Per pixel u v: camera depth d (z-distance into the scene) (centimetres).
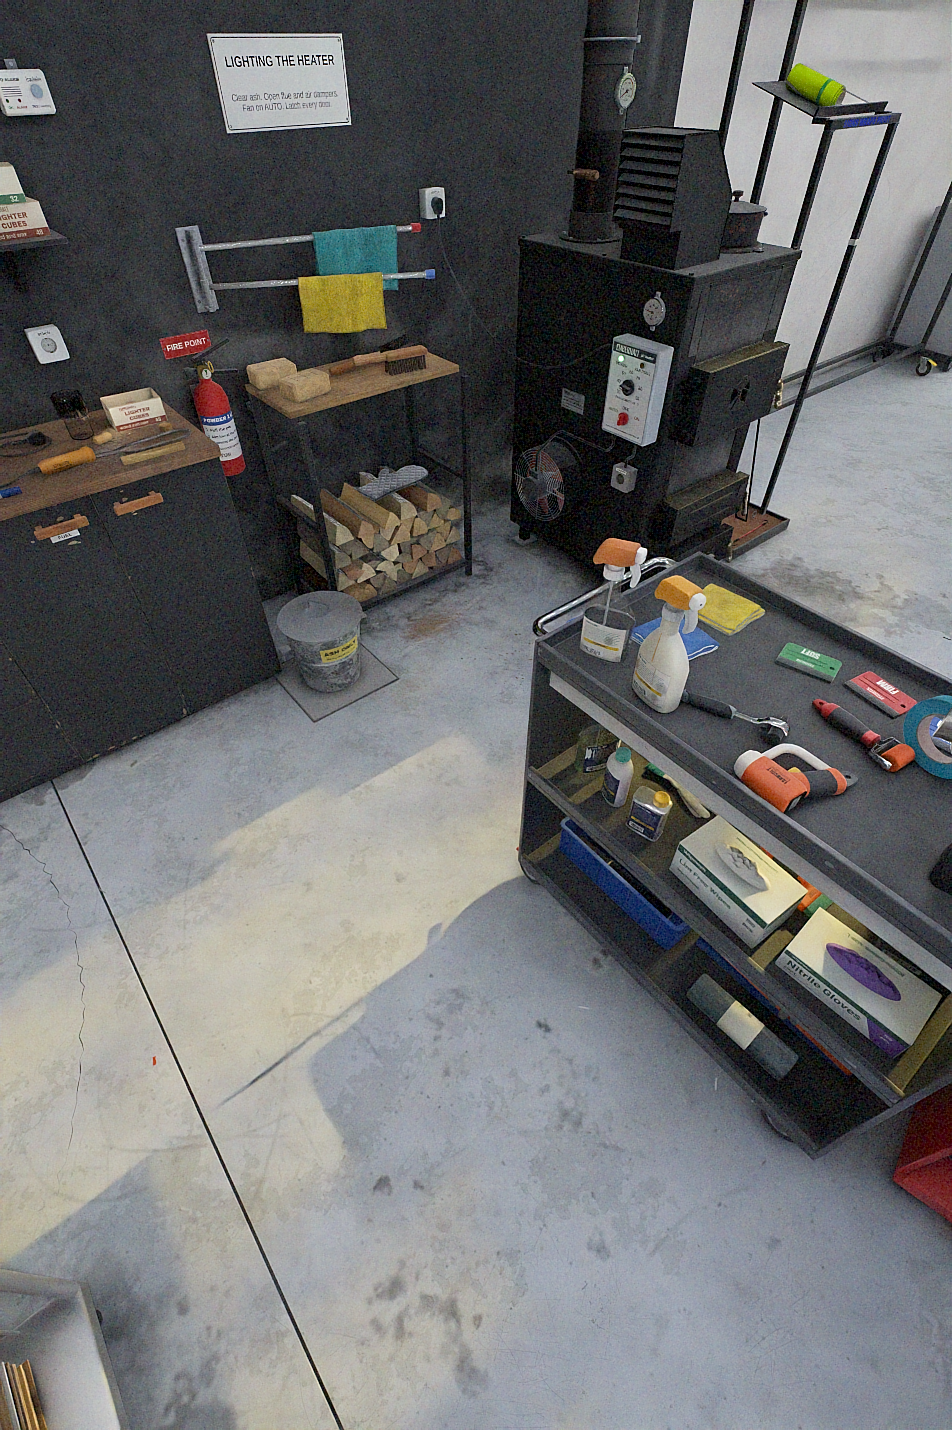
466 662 257.1
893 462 376.6
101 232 184.7
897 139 383.5
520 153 247.4
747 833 106.9
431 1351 121.2
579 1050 157.3
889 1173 139.6
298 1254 131.1
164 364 212.7
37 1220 135.3
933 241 435.5
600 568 280.5
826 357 471.2
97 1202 137.3
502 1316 124.4
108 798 211.7
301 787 214.2
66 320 190.8
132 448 185.9
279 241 204.5
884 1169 140.1
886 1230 132.9
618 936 163.1
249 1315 124.8
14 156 166.0
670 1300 125.8
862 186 387.5
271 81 189.3
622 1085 151.9
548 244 226.4
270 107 192.4
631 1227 133.6
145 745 227.8
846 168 369.5
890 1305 125.0
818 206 372.7
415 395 269.9
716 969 157.1
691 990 148.4
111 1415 104.4
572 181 267.4
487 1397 117.0
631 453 239.7
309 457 217.1
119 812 207.8
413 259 244.4
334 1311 125.1
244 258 210.1
